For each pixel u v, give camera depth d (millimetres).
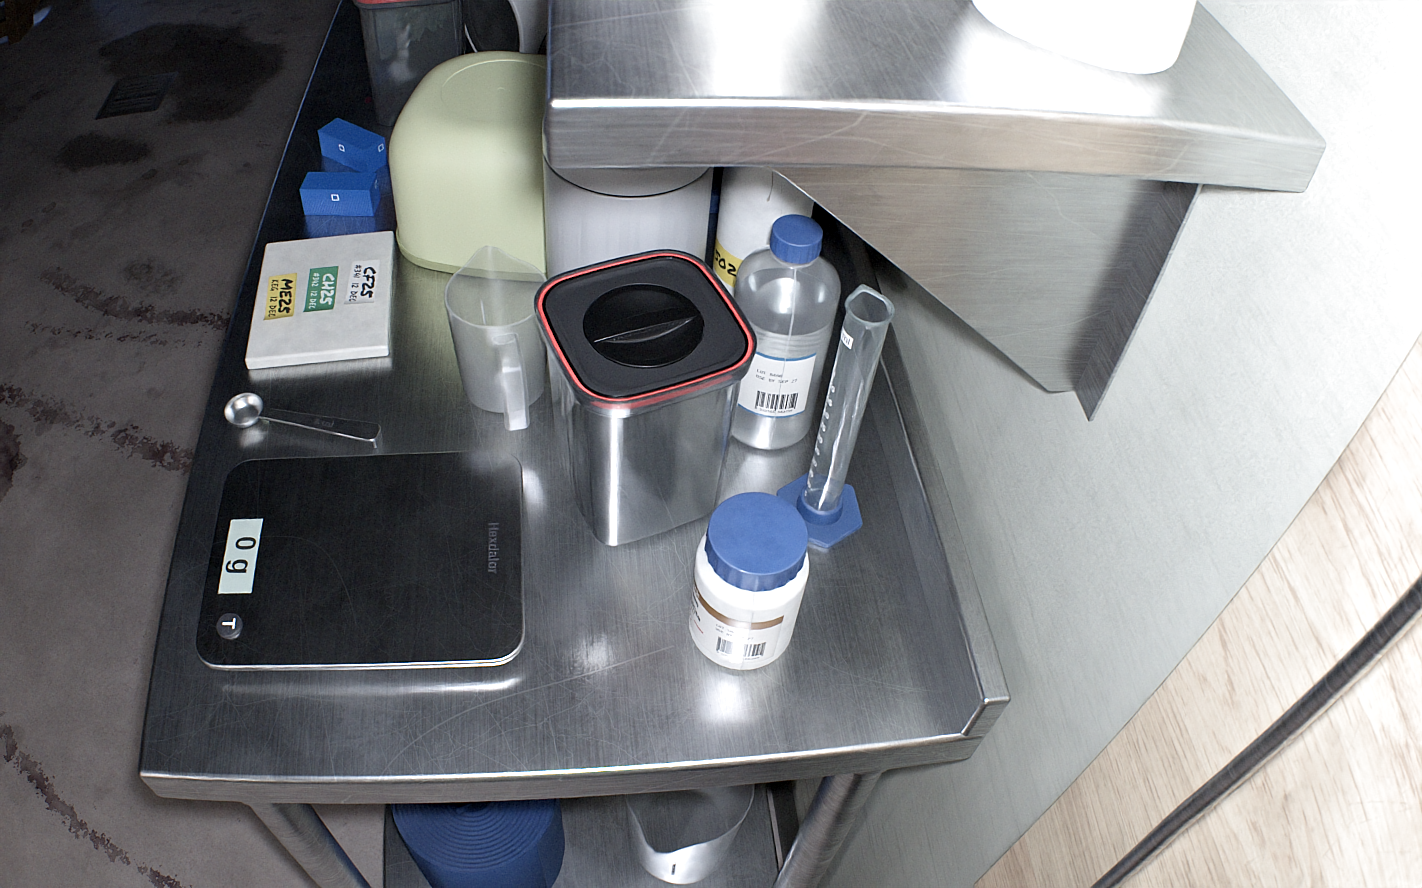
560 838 1146
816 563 709
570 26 315
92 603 1575
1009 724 648
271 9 3009
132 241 2206
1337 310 335
